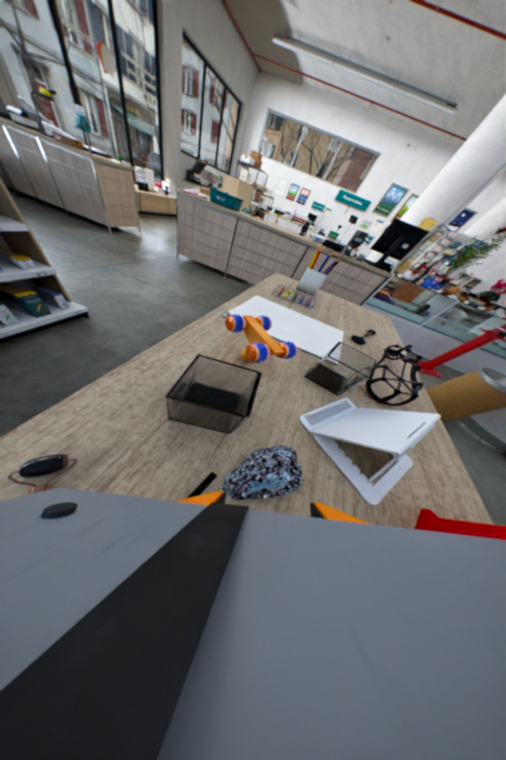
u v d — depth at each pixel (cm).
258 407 26.9
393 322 271.9
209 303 225.2
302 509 19.2
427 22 300.7
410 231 203.7
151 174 434.1
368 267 230.0
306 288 70.9
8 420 88.1
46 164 249.1
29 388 100.7
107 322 153.1
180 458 19.4
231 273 289.6
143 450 18.9
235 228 241.0
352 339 52.7
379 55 383.7
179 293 221.7
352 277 244.6
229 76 497.7
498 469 161.0
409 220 379.2
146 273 234.1
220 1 392.1
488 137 284.8
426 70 376.2
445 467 28.9
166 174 506.9
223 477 19.3
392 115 540.3
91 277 193.0
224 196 220.9
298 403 29.7
